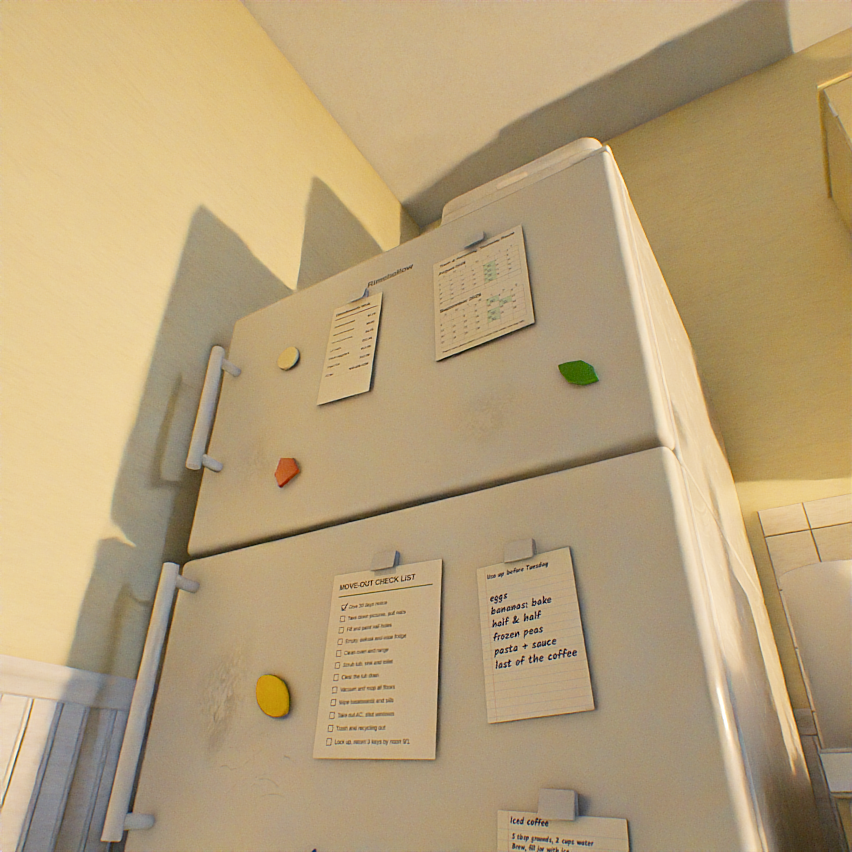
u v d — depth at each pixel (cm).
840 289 146.2
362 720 72.2
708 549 72.8
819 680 80.1
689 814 53.3
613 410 73.9
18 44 109.3
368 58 186.2
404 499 84.7
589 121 202.4
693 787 53.9
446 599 74.2
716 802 52.7
